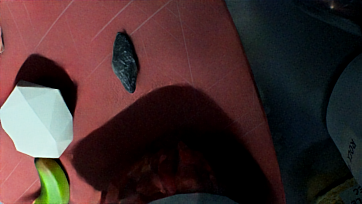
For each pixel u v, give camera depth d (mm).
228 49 136
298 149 215
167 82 145
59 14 117
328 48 159
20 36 120
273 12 144
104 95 148
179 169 131
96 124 159
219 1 120
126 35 128
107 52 132
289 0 139
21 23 116
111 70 139
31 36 121
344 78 160
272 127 197
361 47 158
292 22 148
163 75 143
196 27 128
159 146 152
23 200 209
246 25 149
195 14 124
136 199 134
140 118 158
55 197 169
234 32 130
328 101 186
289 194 256
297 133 203
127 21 123
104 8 118
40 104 112
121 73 130
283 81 173
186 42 132
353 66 155
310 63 166
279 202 226
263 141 176
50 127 117
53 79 139
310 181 247
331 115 177
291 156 219
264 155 184
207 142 159
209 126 165
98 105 151
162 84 146
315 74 171
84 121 157
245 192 179
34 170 183
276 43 157
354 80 149
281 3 140
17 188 198
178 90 149
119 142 169
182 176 127
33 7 112
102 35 127
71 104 149
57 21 119
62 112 124
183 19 125
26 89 108
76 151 172
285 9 143
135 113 156
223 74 144
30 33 120
